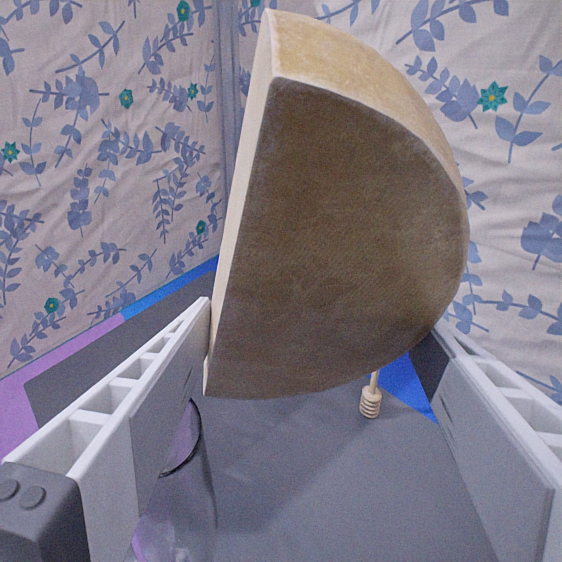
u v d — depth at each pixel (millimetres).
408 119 76
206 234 726
